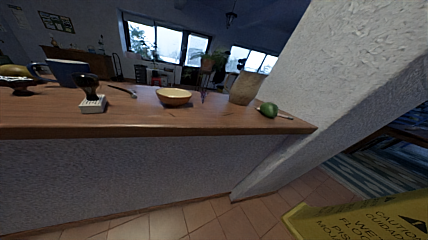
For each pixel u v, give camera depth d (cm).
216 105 41.0
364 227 50.8
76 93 30.3
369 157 176.5
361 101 30.9
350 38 33.0
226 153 44.8
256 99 63.3
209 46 409.1
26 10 254.8
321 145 46.1
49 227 52.9
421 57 24.4
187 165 44.3
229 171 57.7
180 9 303.9
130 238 58.8
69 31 288.6
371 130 47.3
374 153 191.6
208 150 40.5
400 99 34.8
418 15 23.9
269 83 59.3
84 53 292.2
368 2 30.4
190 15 319.2
